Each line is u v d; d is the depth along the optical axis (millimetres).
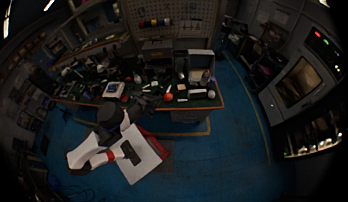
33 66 980
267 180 521
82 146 186
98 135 230
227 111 1383
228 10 2154
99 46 663
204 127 1276
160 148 1021
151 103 319
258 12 1309
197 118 985
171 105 708
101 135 213
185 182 829
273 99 972
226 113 1364
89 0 442
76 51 710
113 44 658
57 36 1700
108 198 620
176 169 951
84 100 799
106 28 733
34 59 955
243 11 1862
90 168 216
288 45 802
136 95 276
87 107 1628
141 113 274
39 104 1354
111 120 189
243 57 2039
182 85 795
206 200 625
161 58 749
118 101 764
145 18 661
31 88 1031
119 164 465
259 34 1565
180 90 772
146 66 847
